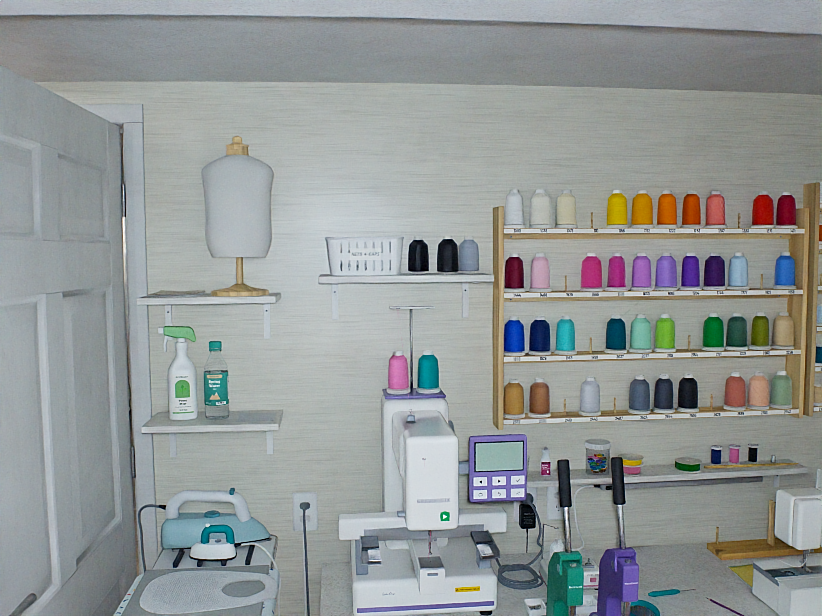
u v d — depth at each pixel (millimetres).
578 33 1601
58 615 1543
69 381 1659
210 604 1612
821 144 2215
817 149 2215
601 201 2158
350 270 1920
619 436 2215
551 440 2195
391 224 2102
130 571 2037
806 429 2277
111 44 1643
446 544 1959
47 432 1530
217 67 1871
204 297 1889
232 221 1895
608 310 2184
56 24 1487
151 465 2069
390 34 1606
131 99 2007
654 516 2245
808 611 1705
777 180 2209
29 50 1671
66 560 1597
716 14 1053
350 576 2023
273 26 1538
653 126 2158
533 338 2105
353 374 2122
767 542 2159
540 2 1009
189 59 1788
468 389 2158
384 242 1916
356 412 2130
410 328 2030
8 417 1354
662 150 2166
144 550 2085
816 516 1730
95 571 1770
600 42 1670
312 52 1744
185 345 1971
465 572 1799
